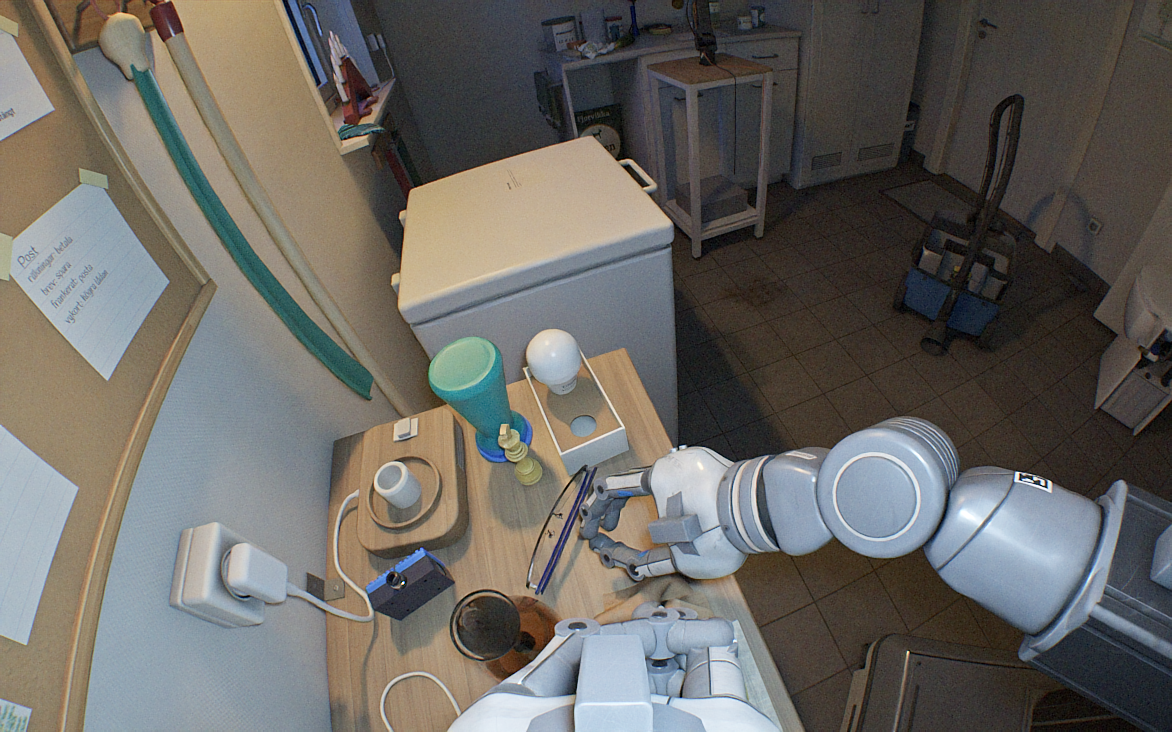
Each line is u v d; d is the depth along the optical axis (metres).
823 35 1.756
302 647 0.347
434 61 1.934
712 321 1.802
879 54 1.873
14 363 0.148
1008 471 0.162
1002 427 1.243
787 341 1.670
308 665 0.342
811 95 1.981
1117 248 1.353
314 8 1.094
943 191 2.240
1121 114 1.099
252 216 0.500
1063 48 1.267
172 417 0.296
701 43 1.537
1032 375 1.342
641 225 0.823
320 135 0.798
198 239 0.381
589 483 0.451
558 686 0.119
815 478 0.209
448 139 2.241
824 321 1.708
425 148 2.229
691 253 2.125
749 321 1.771
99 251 0.233
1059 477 1.067
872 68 1.927
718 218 2.031
